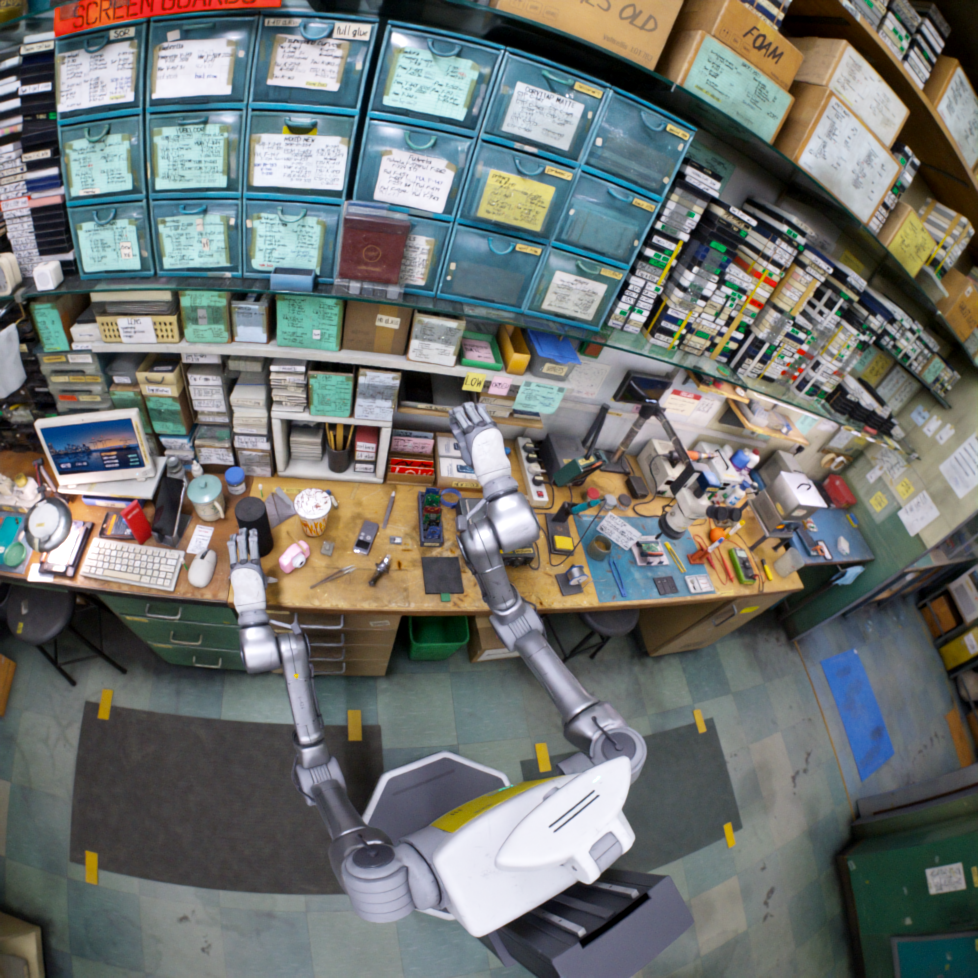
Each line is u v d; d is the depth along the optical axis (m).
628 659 1.951
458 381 1.219
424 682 1.640
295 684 0.782
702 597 1.312
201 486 0.932
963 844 0.767
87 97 0.332
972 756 1.999
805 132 0.519
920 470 1.556
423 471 1.244
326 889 1.036
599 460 1.211
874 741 1.930
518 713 1.655
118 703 1.177
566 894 0.500
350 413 1.017
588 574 1.246
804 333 1.008
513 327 1.080
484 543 0.718
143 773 1.064
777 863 1.362
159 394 0.854
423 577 1.092
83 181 0.445
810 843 1.441
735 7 0.350
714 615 1.556
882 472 1.786
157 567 0.864
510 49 0.452
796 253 0.820
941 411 1.422
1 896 0.499
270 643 0.755
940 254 0.726
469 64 0.468
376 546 1.111
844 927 1.098
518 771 1.497
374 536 1.114
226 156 0.512
